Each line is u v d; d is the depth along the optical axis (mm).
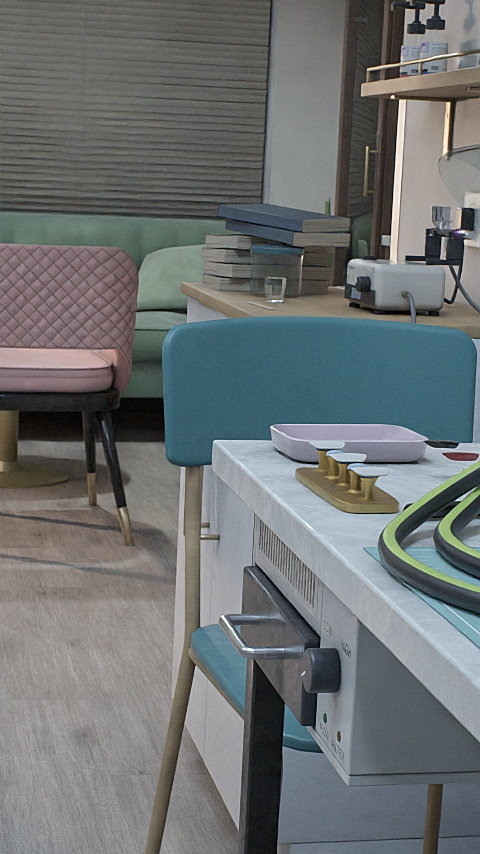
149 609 3755
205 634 1922
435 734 1094
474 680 783
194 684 2665
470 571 973
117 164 6585
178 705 1978
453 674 809
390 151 5332
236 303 2381
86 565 4135
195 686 2656
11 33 6423
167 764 2003
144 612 3728
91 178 6577
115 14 6500
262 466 1314
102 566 4133
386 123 5317
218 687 1818
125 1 6483
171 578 4046
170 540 4454
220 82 6614
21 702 3070
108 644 3467
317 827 2285
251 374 2011
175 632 2851
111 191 6591
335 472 1239
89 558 4210
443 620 882
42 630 3546
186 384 1956
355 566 995
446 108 2676
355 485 1187
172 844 2458
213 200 6693
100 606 3760
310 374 2046
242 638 1249
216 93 6627
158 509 4847
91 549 4308
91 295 4248
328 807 2284
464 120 2611
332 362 2053
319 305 2416
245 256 2624
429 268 2308
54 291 4225
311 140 6680
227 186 6694
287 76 6619
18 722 2960
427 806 2150
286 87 6625
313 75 6639
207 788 2688
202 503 2618
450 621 876
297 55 6613
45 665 3302
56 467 5431
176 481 5288
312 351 2046
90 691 3153
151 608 3764
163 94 6580
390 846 2313
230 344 1992
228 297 2484
